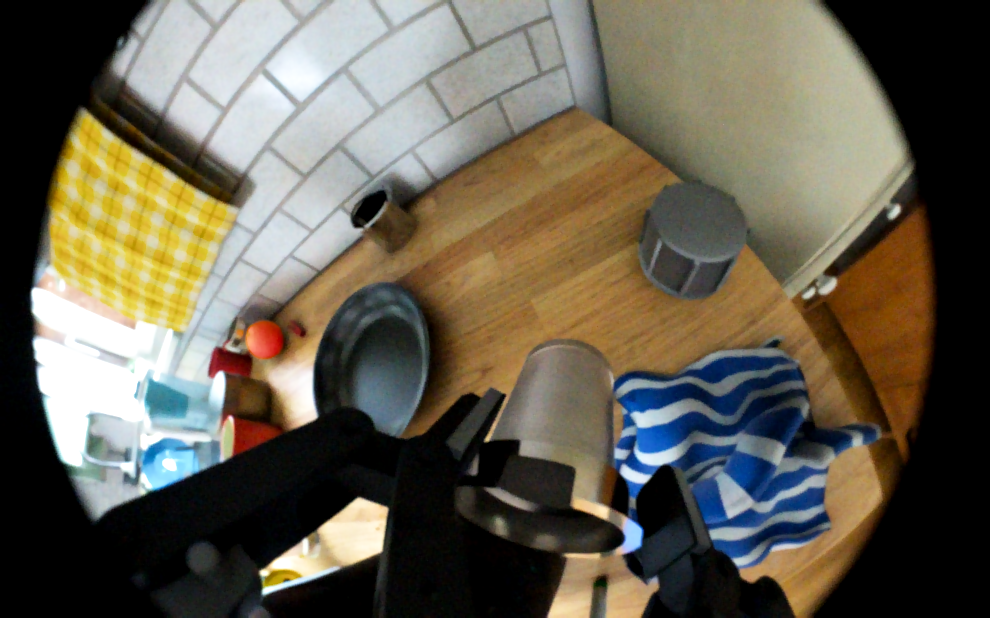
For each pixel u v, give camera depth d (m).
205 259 0.271
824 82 0.056
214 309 0.414
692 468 0.133
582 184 0.285
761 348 0.132
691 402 0.145
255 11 0.119
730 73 0.126
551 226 0.281
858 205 0.074
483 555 0.095
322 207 0.362
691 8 0.109
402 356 0.292
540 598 0.085
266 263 0.395
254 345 0.382
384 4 0.172
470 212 0.345
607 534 0.078
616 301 0.220
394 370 0.290
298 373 0.386
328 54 0.197
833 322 0.571
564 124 0.343
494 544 0.107
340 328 0.334
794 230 0.149
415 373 0.277
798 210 0.135
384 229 0.339
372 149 0.320
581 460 0.070
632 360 0.196
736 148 0.174
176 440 0.471
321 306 0.424
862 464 0.063
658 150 0.303
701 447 0.135
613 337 0.210
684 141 0.242
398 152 0.338
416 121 0.309
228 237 0.319
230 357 0.448
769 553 0.081
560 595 0.137
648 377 0.179
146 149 0.138
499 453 0.078
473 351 0.262
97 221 0.119
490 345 0.257
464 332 0.275
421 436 0.056
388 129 0.304
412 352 0.289
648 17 0.156
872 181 0.056
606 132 0.303
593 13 0.224
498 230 0.311
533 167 0.330
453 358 0.269
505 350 0.248
